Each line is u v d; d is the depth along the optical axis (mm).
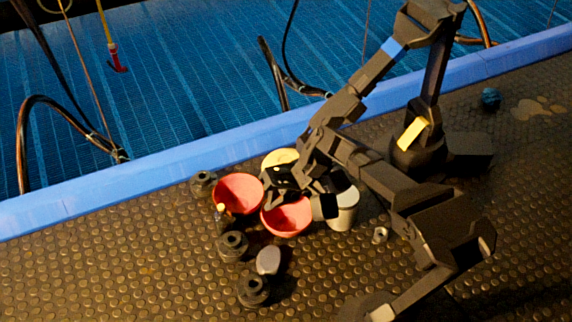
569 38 1599
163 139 2596
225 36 3212
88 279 1068
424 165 1228
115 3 3709
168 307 1024
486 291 1043
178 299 1036
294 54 3080
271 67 1572
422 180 1234
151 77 2932
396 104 1424
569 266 1081
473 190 1224
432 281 661
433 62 1070
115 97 2822
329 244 1123
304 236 1138
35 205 1149
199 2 3501
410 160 1219
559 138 1342
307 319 1005
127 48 3137
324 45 3136
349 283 1058
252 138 1296
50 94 2836
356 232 1144
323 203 869
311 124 1038
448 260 584
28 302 1034
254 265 1088
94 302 1033
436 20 918
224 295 1041
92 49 3123
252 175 1262
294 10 1654
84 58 3062
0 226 1129
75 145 2575
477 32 3219
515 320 1000
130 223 1165
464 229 609
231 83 2891
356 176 768
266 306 1024
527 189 1225
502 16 3353
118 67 2387
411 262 1091
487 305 1022
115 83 2909
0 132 2631
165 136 2609
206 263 1093
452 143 1255
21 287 1057
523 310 1014
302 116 1341
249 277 1002
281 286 1054
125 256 1106
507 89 1480
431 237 599
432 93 1112
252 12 3403
